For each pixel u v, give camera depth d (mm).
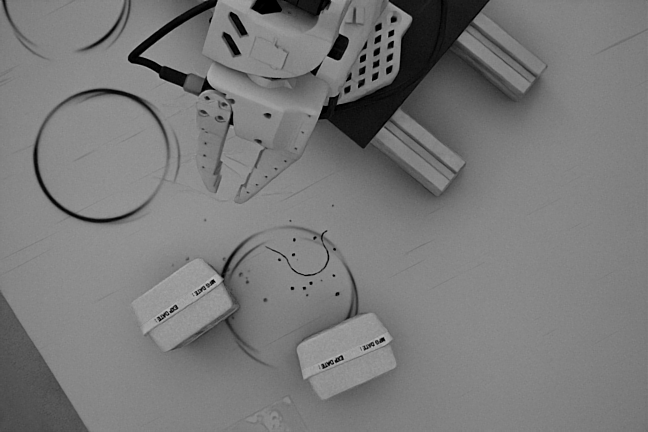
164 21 864
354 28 692
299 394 840
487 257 850
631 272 850
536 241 852
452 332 845
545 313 847
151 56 862
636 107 862
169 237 849
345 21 689
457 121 859
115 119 857
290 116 618
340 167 855
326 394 737
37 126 856
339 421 838
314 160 856
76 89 859
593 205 855
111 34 863
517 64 836
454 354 844
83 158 854
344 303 846
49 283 846
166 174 854
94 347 842
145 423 837
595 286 849
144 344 842
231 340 843
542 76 863
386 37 810
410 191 854
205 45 610
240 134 630
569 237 852
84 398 838
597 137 859
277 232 851
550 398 841
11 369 839
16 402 837
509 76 830
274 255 849
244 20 592
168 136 856
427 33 826
